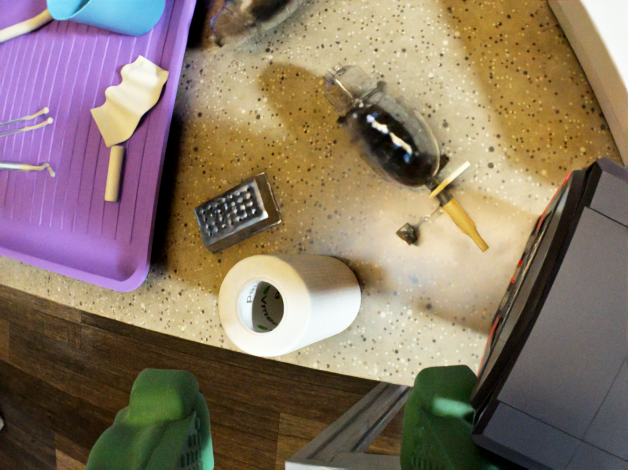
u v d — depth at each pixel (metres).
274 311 0.250
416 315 0.266
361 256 0.279
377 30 0.279
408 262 0.269
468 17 0.259
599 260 0.068
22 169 0.381
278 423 1.290
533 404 0.070
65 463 1.617
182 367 1.409
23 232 0.387
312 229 0.290
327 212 0.287
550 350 0.070
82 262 0.344
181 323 0.322
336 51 0.288
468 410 0.110
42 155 0.381
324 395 1.245
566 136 0.238
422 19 0.269
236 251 0.308
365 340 0.276
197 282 0.318
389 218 0.274
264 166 0.303
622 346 0.065
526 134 0.247
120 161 0.336
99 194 0.351
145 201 0.333
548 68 0.242
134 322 0.337
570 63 0.237
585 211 0.069
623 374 0.065
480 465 0.088
